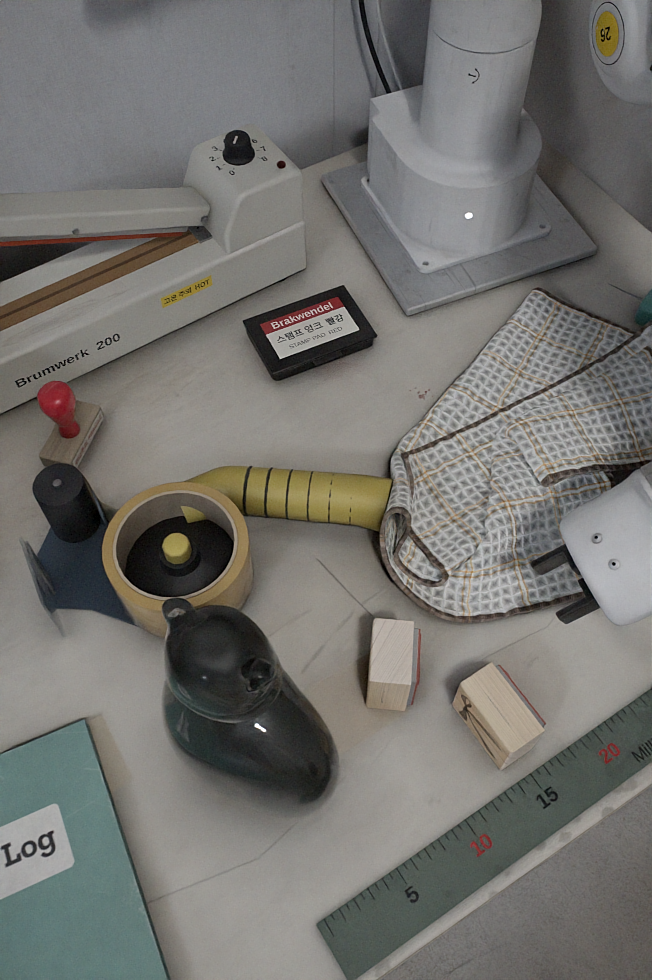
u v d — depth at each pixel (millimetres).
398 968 1148
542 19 893
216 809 539
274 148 691
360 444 677
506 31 616
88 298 677
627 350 713
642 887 1198
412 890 515
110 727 565
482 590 606
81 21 646
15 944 490
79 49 660
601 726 565
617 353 712
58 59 657
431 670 584
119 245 706
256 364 718
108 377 711
